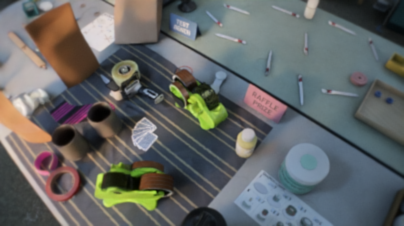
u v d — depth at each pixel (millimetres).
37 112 897
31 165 783
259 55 1009
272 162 767
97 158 792
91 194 729
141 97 914
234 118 854
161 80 954
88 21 1178
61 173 760
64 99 925
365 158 759
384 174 727
